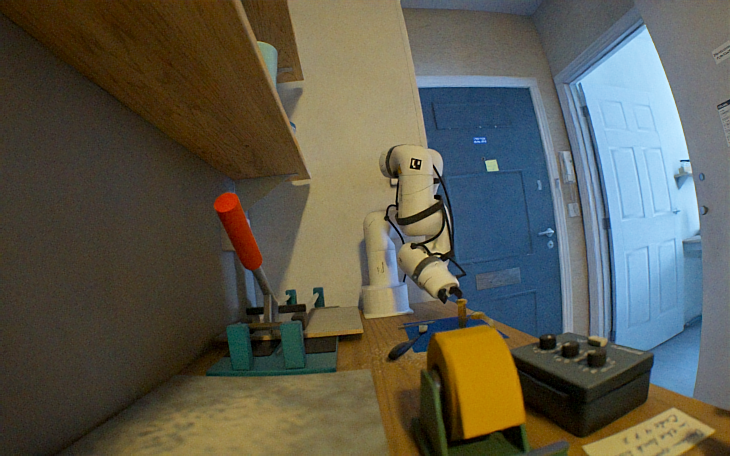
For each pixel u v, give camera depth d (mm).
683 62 784
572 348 268
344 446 252
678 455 121
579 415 206
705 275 797
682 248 1883
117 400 320
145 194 477
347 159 1127
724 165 686
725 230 700
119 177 406
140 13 249
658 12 824
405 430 289
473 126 2053
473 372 208
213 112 503
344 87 1156
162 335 472
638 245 1855
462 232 1984
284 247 1092
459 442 231
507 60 2123
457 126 2051
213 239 765
